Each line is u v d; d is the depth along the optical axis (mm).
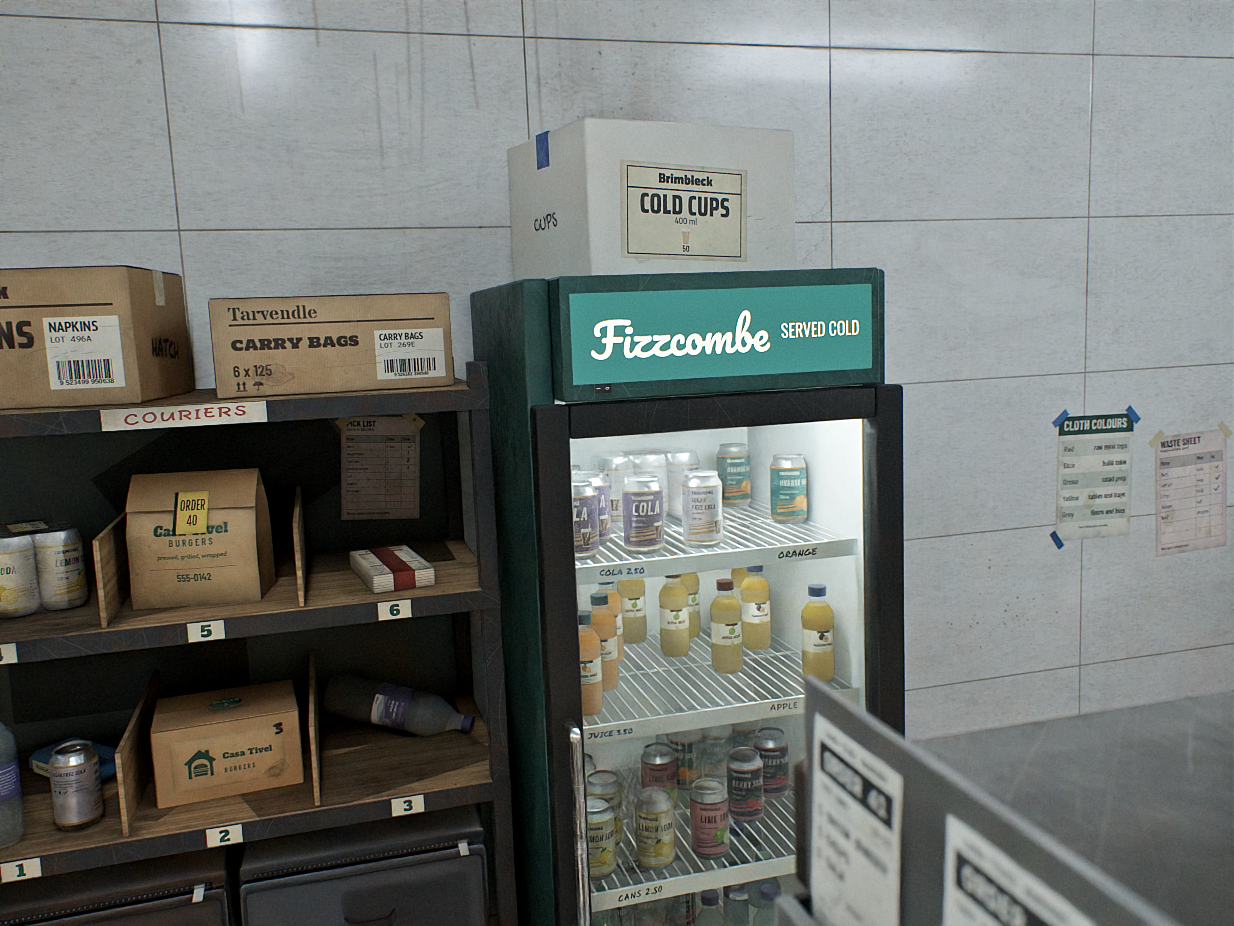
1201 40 2472
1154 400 2557
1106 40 2403
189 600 1656
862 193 2282
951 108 2317
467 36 2017
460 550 1987
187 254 1926
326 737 1946
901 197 2309
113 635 1544
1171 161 2490
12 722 1928
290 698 1787
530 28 2048
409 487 2074
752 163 1752
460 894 1767
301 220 1973
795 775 560
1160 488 2591
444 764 1803
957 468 2429
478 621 2157
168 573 1647
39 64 1828
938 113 2309
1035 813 493
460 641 2116
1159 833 471
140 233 1901
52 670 1936
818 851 517
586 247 1630
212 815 1651
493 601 1695
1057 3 2358
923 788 425
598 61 2091
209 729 1695
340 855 1731
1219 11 2476
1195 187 2517
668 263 1693
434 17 1997
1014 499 2481
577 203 1642
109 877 1688
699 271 1723
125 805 1589
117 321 1547
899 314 2341
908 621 2440
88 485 1915
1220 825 476
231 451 1976
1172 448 2587
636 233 1658
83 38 1842
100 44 1850
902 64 2272
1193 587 2657
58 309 1535
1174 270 2528
